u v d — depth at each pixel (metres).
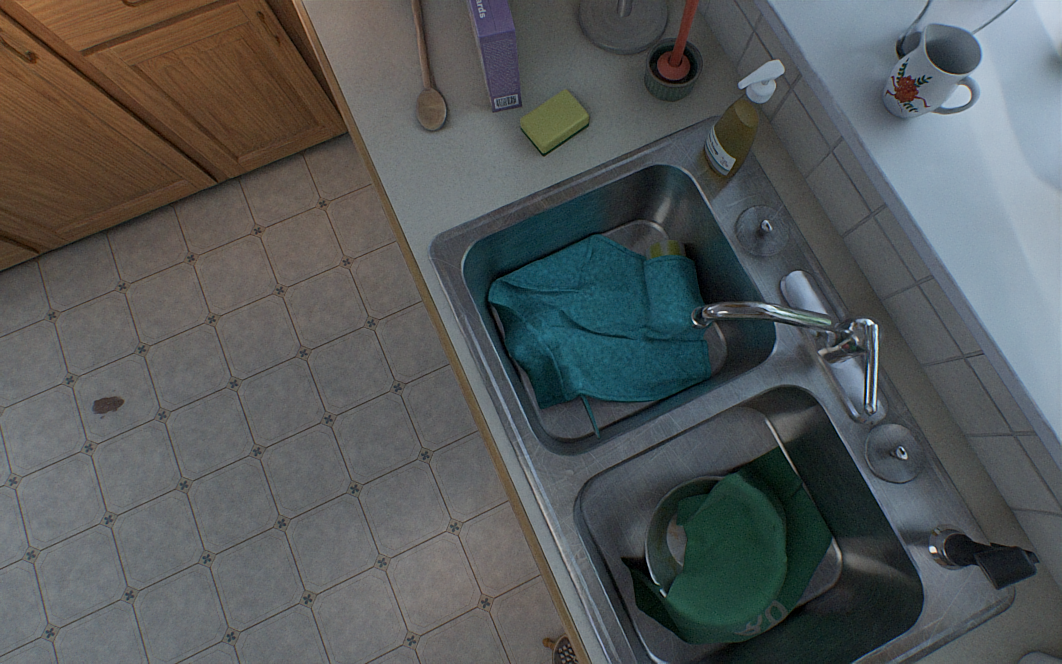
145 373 1.697
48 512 1.603
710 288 0.962
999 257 0.669
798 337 0.803
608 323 0.978
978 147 0.703
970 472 0.765
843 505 0.846
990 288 0.660
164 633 1.534
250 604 1.552
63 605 1.547
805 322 0.642
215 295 1.755
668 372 0.951
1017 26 0.744
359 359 1.712
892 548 0.769
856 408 0.768
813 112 0.780
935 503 0.753
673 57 0.841
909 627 0.723
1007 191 0.689
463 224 0.837
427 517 1.609
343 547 1.588
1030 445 0.676
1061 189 0.690
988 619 0.720
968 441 0.773
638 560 0.908
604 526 0.919
